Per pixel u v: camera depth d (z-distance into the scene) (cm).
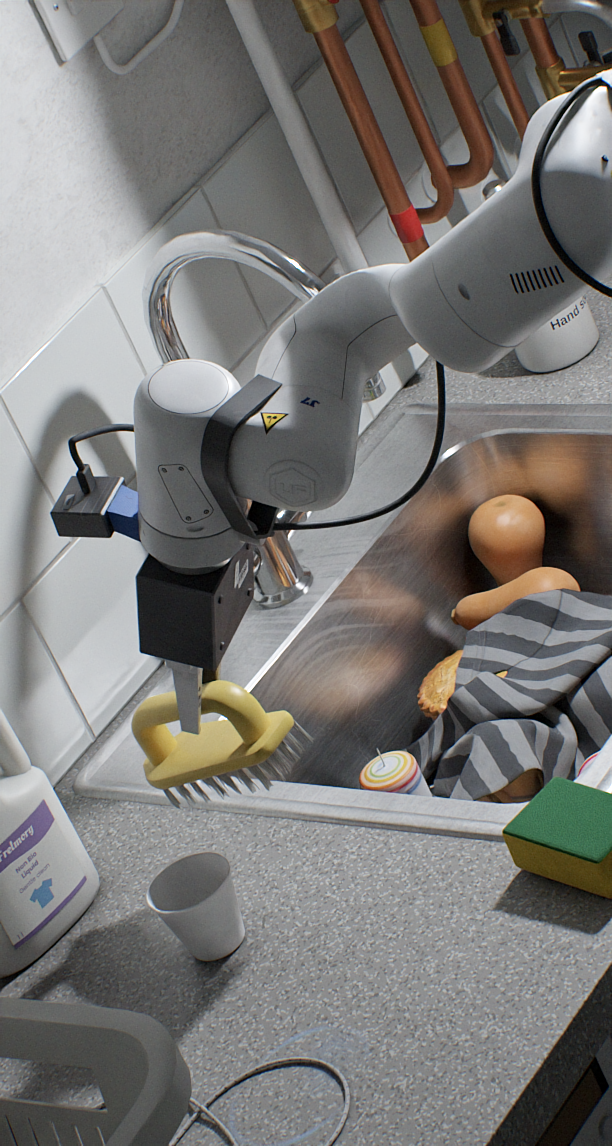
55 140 278.1
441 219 315.9
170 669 286.8
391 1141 227.0
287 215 299.1
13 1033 220.2
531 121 219.7
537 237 212.0
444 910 245.4
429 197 314.1
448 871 249.1
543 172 212.5
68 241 279.6
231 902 249.4
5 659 274.4
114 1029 214.2
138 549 285.9
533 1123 227.1
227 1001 246.6
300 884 254.9
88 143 281.0
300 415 225.3
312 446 224.3
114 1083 216.8
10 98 274.0
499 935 240.6
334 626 288.0
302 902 252.9
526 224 212.3
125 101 284.3
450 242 217.1
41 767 278.0
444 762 282.1
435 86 314.5
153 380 228.3
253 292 296.0
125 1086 216.3
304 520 290.2
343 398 228.2
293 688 284.0
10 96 274.0
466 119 306.7
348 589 289.4
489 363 220.0
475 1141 223.8
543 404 299.2
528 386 303.7
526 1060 228.4
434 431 303.1
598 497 296.7
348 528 294.9
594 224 210.8
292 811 262.5
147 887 262.4
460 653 292.4
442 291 216.7
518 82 324.2
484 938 241.0
